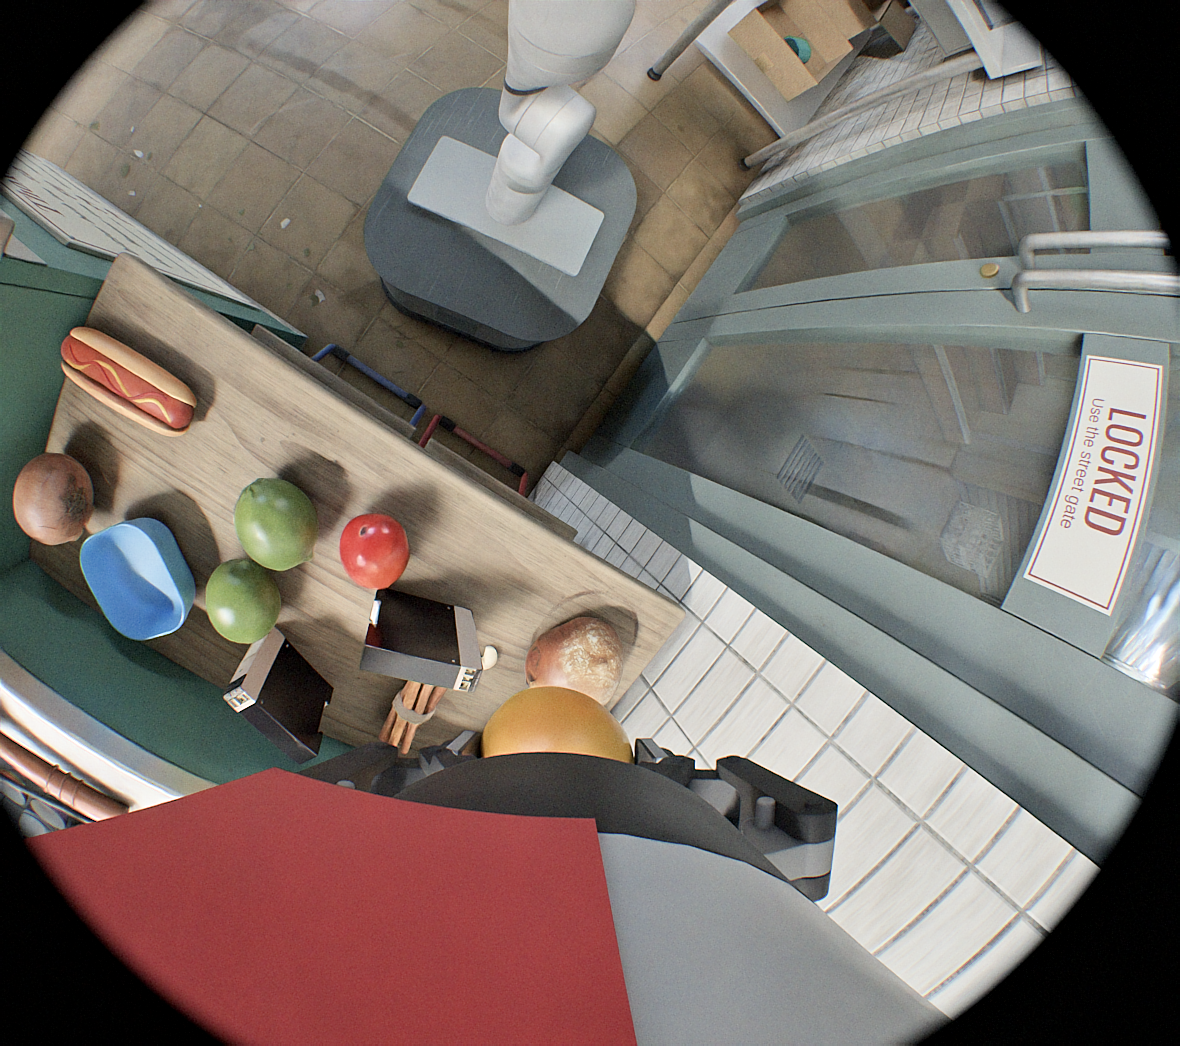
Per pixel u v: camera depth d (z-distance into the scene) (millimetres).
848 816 211
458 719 390
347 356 871
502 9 696
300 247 772
